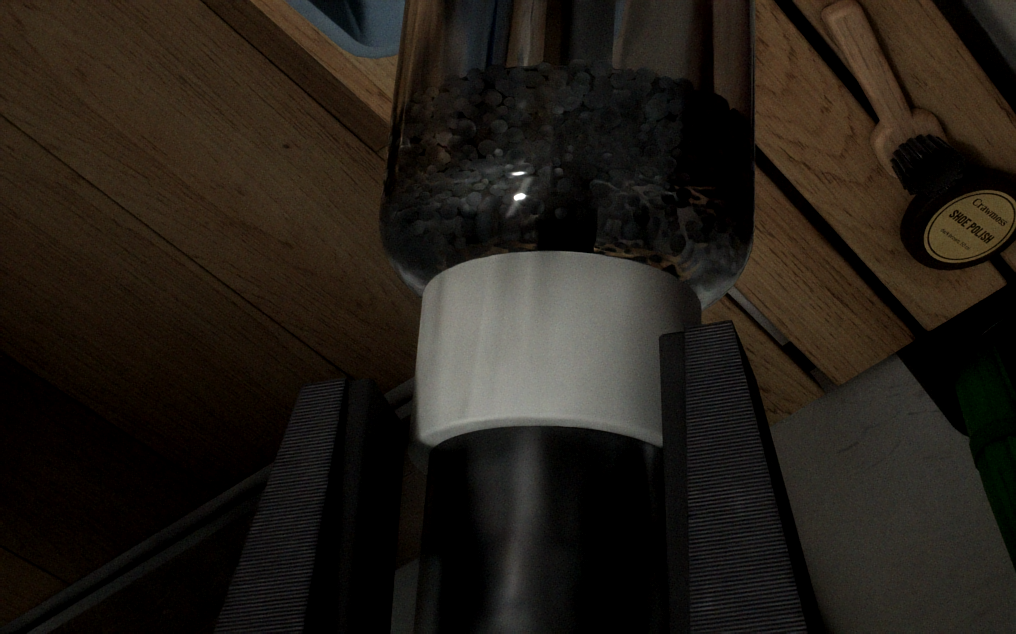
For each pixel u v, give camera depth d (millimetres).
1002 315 1361
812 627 128
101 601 1868
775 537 130
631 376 152
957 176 1218
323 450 147
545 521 145
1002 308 1366
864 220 1268
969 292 1343
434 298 159
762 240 1251
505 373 150
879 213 1268
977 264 1300
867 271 1479
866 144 1227
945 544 1468
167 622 1806
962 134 1247
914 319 1420
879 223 1274
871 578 1479
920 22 1178
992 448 1302
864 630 1451
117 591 1866
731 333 147
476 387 151
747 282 1270
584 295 154
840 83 1189
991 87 1230
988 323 1364
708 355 146
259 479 1870
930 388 1413
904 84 1205
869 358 1353
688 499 135
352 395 152
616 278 155
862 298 1313
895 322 1338
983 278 1339
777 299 1289
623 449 150
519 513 146
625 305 155
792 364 1333
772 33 1149
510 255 156
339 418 150
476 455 150
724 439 139
